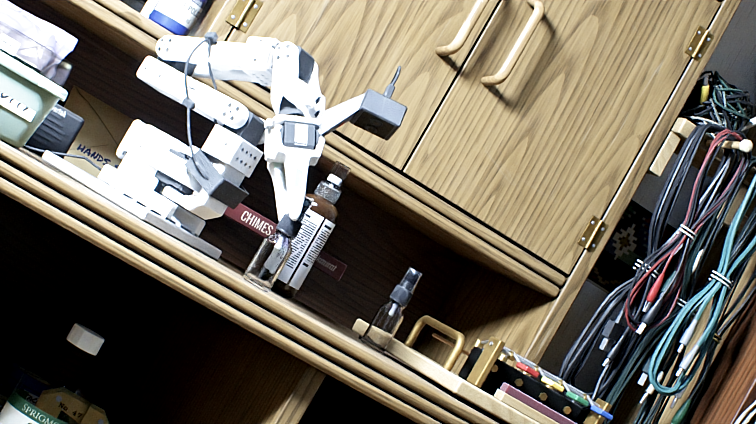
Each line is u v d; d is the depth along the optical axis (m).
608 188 2.111
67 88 2.121
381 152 1.997
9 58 1.527
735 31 2.490
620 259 2.478
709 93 2.175
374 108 1.661
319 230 1.916
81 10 1.858
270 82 1.719
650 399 2.136
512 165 2.059
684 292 2.131
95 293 2.181
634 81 2.101
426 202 2.027
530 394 1.871
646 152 2.121
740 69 2.503
